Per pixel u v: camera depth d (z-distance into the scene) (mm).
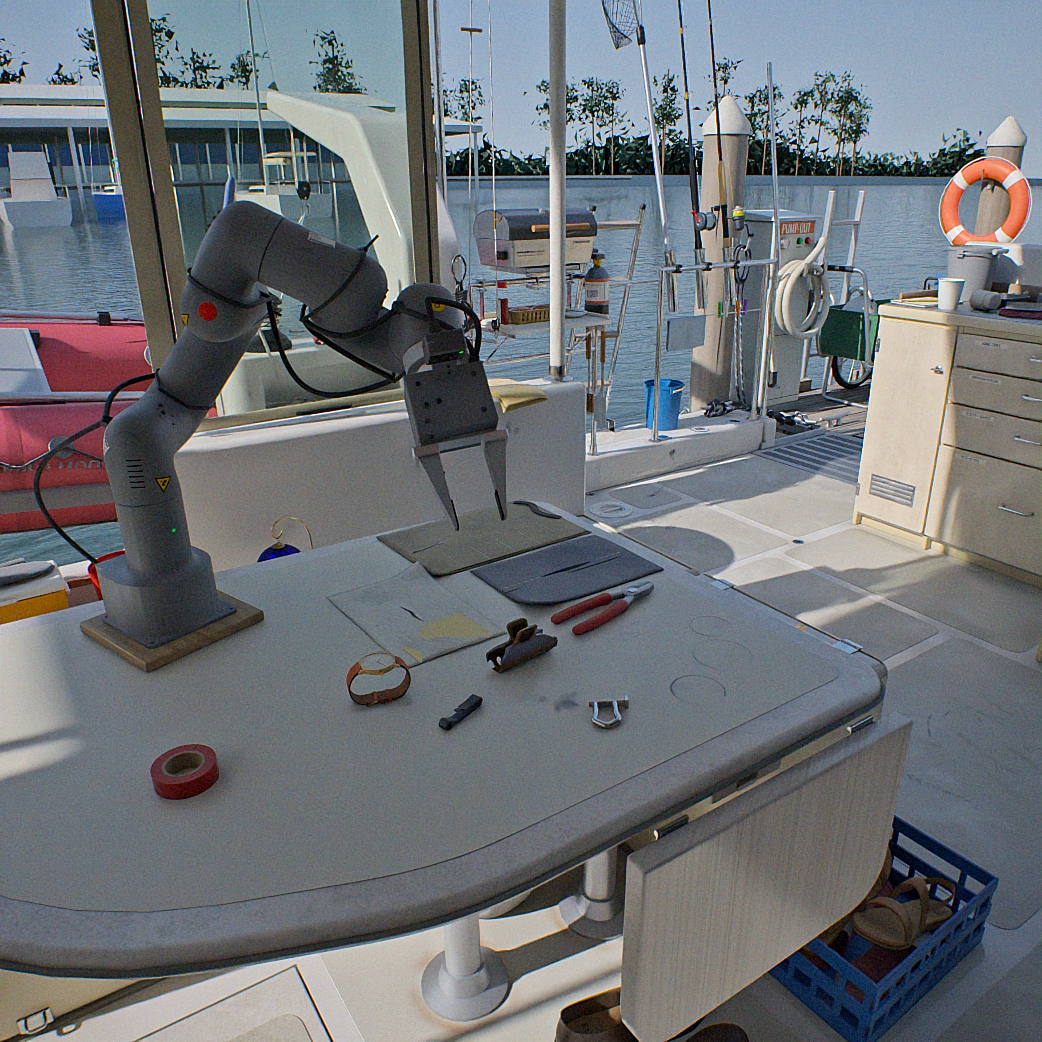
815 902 961
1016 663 2336
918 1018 1340
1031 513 2689
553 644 1033
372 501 1873
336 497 1821
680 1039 1316
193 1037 1328
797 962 1359
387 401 1906
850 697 943
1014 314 2684
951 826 1746
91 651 1059
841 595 2745
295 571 1276
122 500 1013
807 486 3736
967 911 1368
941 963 1383
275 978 1432
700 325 3821
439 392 930
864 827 970
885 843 1018
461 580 1239
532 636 1018
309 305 960
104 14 1397
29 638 1092
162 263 1566
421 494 1938
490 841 743
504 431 940
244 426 1763
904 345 2945
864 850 990
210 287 927
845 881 988
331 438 1772
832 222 5169
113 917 666
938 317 2813
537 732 891
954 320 2768
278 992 1406
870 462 3169
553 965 1450
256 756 858
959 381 2804
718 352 4615
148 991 1407
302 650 1057
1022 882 1598
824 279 4645
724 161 4248
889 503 3138
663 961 815
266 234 911
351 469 1820
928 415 2927
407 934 677
